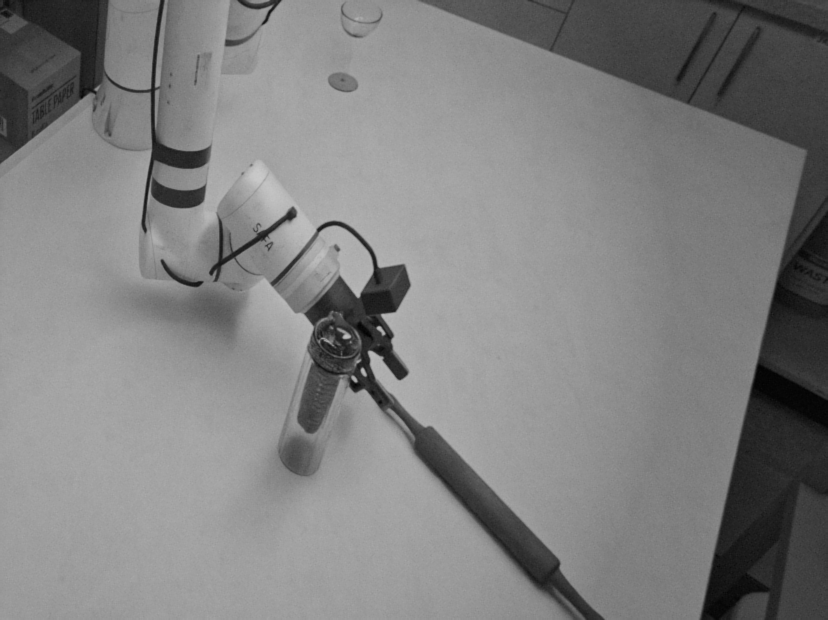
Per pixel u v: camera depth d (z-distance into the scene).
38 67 2.743
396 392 1.322
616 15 2.245
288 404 1.297
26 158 1.696
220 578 1.102
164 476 1.201
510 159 1.737
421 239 1.566
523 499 1.205
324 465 1.226
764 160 1.751
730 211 1.642
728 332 1.434
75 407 1.277
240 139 1.764
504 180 1.690
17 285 1.450
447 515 1.181
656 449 1.272
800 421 2.381
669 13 2.167
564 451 1.262
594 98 1.890
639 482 1.233
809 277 2.421
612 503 1.208
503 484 1.219
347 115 1.832
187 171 1.240
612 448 1.270
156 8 1.562
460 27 2.091
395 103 1.866
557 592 1.115
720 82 2.154
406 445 1.256
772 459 2.294
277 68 1.954
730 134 1.808
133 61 1.627
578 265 1.531
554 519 1.186
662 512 1.202
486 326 1.424
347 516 1.172
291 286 1.192
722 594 1.759
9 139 2.839
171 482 1.195
